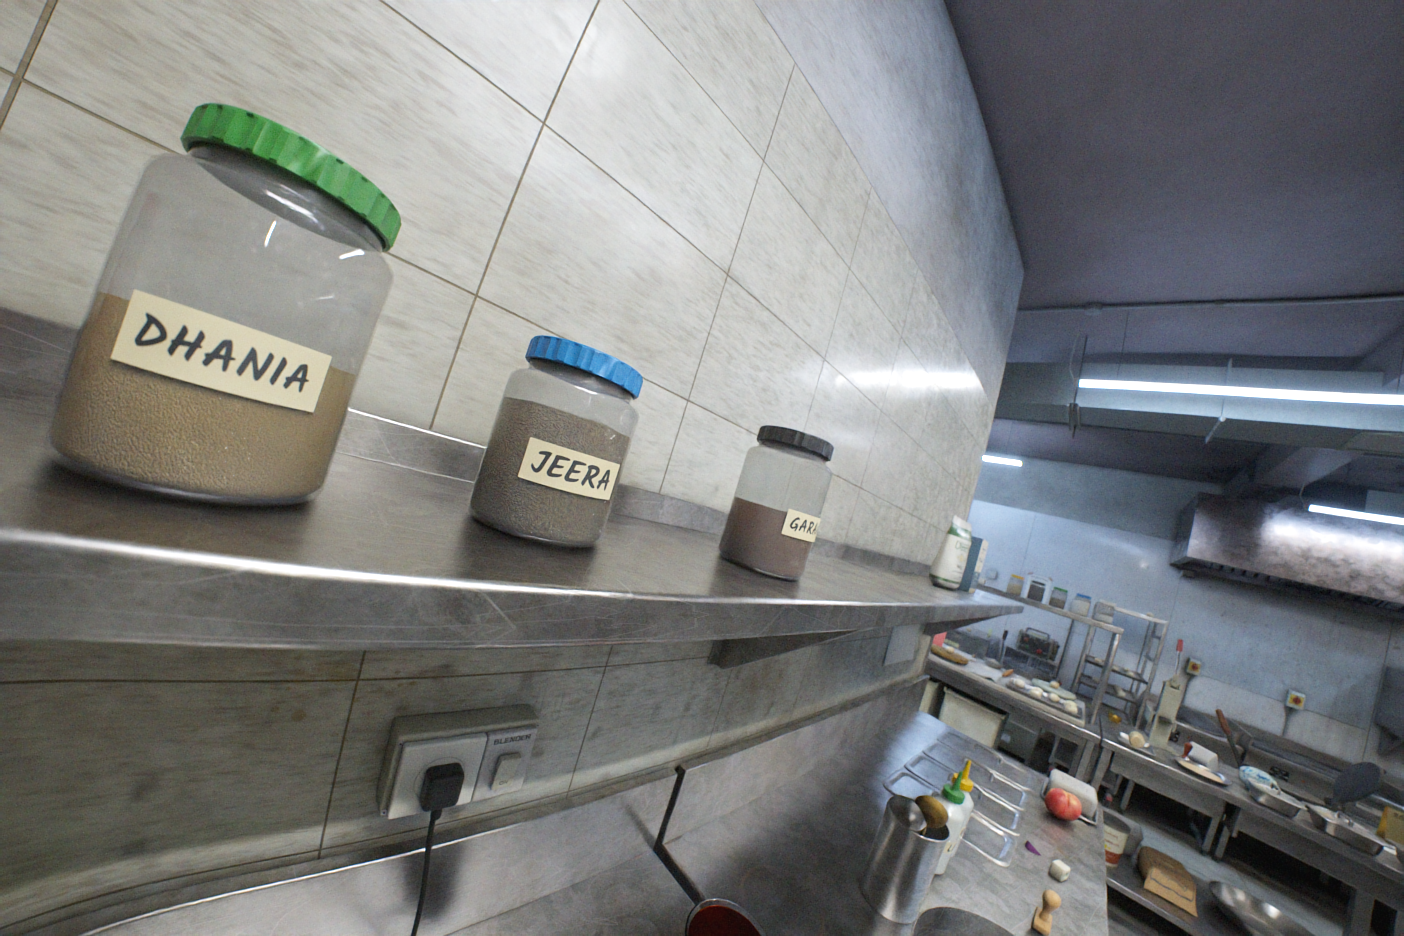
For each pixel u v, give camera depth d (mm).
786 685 936
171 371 128
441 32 332
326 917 355
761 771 877
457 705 450
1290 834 1431
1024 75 1043
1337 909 2101
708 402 627
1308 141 884
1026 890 770
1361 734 2338
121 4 212
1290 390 1322
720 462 666
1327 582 2221
